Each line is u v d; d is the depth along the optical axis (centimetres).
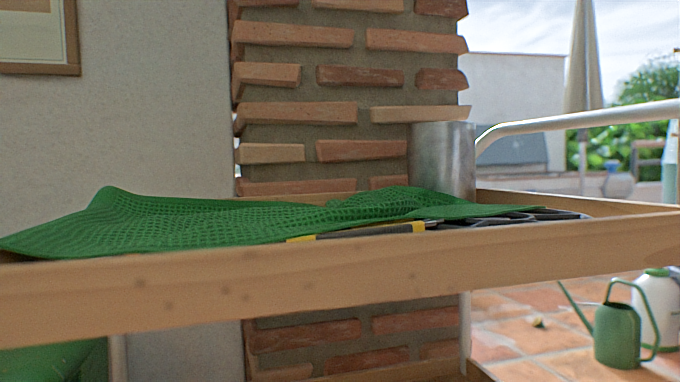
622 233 35.7
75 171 88.0
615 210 48.7
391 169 82.3
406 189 67.0
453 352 86.7
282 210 59.9
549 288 286.7
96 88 88.0
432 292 31.4
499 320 234.1
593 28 365.4
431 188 63.9
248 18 73.5
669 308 189.9
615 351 177.1
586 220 35.0
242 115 73.2
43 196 86.8
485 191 72.3
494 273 32.7
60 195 87.5
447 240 31.4
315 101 77.6
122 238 42.5
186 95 92.6
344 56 78.4
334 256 29.2
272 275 28.2
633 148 584.9
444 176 63.2
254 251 27.8
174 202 65.8
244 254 27.6
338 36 76.4
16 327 24.5
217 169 95.3
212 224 39.6
